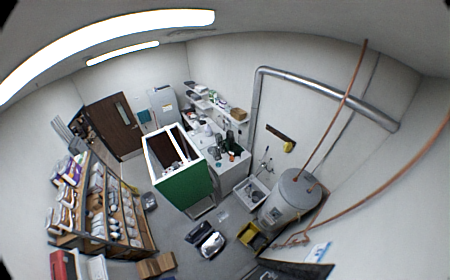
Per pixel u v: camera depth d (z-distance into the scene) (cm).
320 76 93.0
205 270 159.4
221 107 229.0
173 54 271.5
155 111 289.4
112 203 142.3
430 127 17.5
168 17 36.3
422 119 24.0
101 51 81.5
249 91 178.4
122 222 133.2
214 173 214.8
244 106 203.6
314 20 41.5
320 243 59.6
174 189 127.4
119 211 144.2
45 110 71.8
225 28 107.0
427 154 16.8
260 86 151.8
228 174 215.0
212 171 221.0
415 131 28.5
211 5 37.5
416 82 30.3
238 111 212.4
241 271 159.7
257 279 109.0
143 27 36.3
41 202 41.9
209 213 238.1
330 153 115.4
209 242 193.1
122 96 237.6
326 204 114.0
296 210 115.5
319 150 125.8
